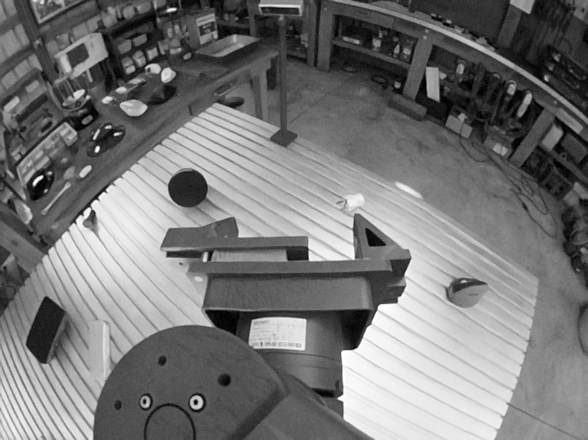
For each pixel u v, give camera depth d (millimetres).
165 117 985
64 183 811
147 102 1064
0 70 1432
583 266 1285
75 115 930
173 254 154
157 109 1021
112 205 641
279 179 675
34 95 1782
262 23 3292
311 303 117
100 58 2233
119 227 603
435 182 1833
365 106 2337
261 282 127
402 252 158
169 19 1035
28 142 1017
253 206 632
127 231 611
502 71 1493
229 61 1253
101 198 656
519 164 1939
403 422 384
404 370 430
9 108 1572
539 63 1321
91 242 579
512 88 1460
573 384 896
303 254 142
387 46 2341
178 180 587
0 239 605
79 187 795
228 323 158
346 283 122
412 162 1939
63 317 438
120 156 932
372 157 1956
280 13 436
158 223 609
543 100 1367
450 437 343
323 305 115
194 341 57
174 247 144
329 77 2643
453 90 1888
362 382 424
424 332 468
